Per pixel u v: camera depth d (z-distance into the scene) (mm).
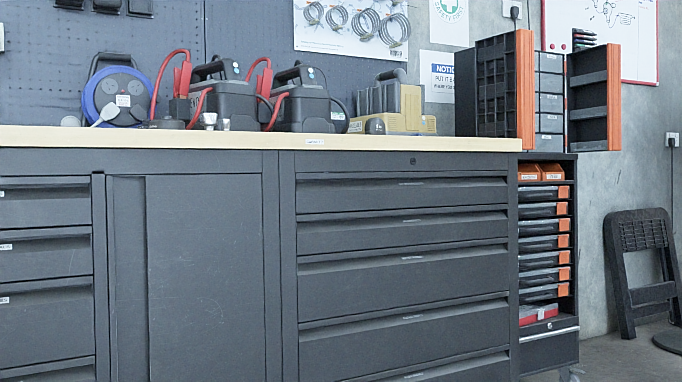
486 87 1906
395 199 1546
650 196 3119
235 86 1458
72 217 1153
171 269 1251
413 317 1592
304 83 1562
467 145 1651
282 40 1995
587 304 2867
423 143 1572
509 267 1761
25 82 1607
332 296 1452
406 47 2250
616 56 2014
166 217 1245
